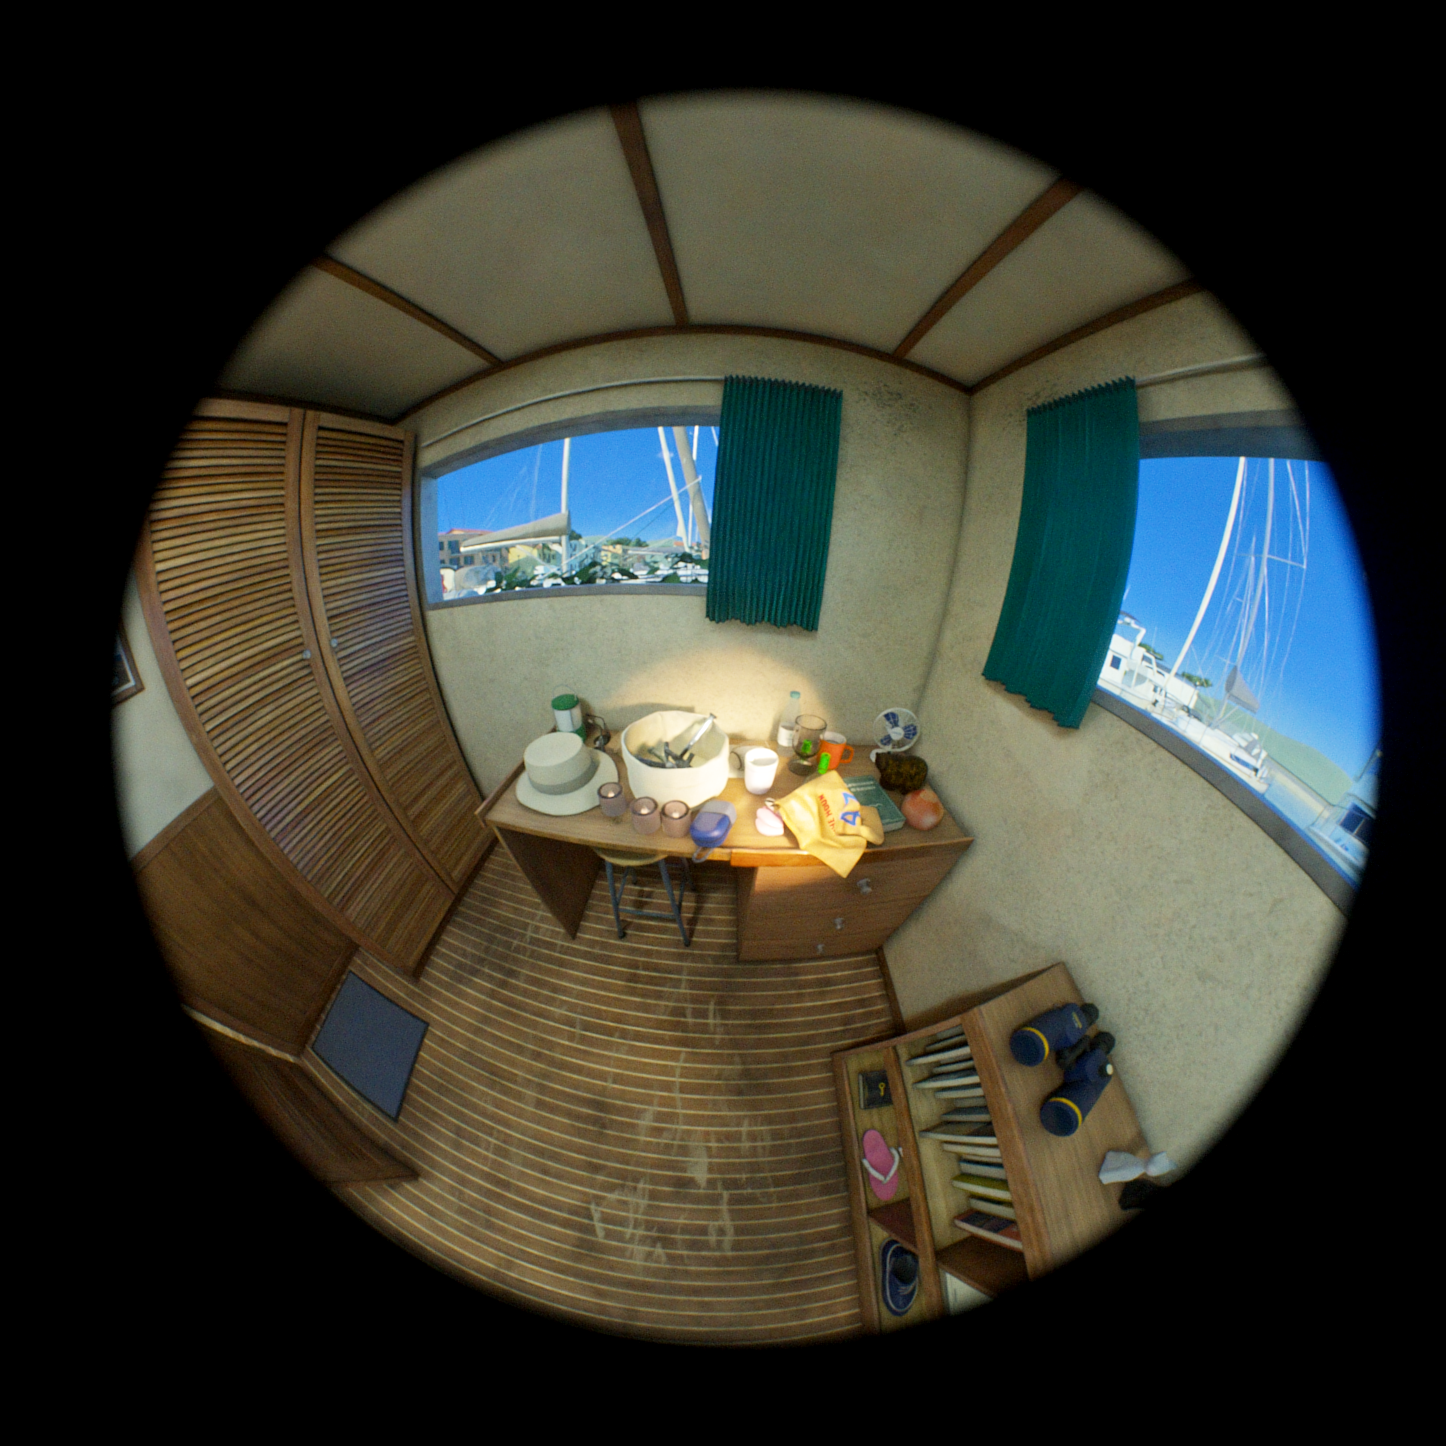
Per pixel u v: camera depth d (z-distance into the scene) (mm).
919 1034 342
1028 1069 144
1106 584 270
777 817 670
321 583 293
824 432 568
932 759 885
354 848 432
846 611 838
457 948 712
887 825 669
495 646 841
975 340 265
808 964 963
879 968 927
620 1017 703
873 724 1021
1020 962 381
